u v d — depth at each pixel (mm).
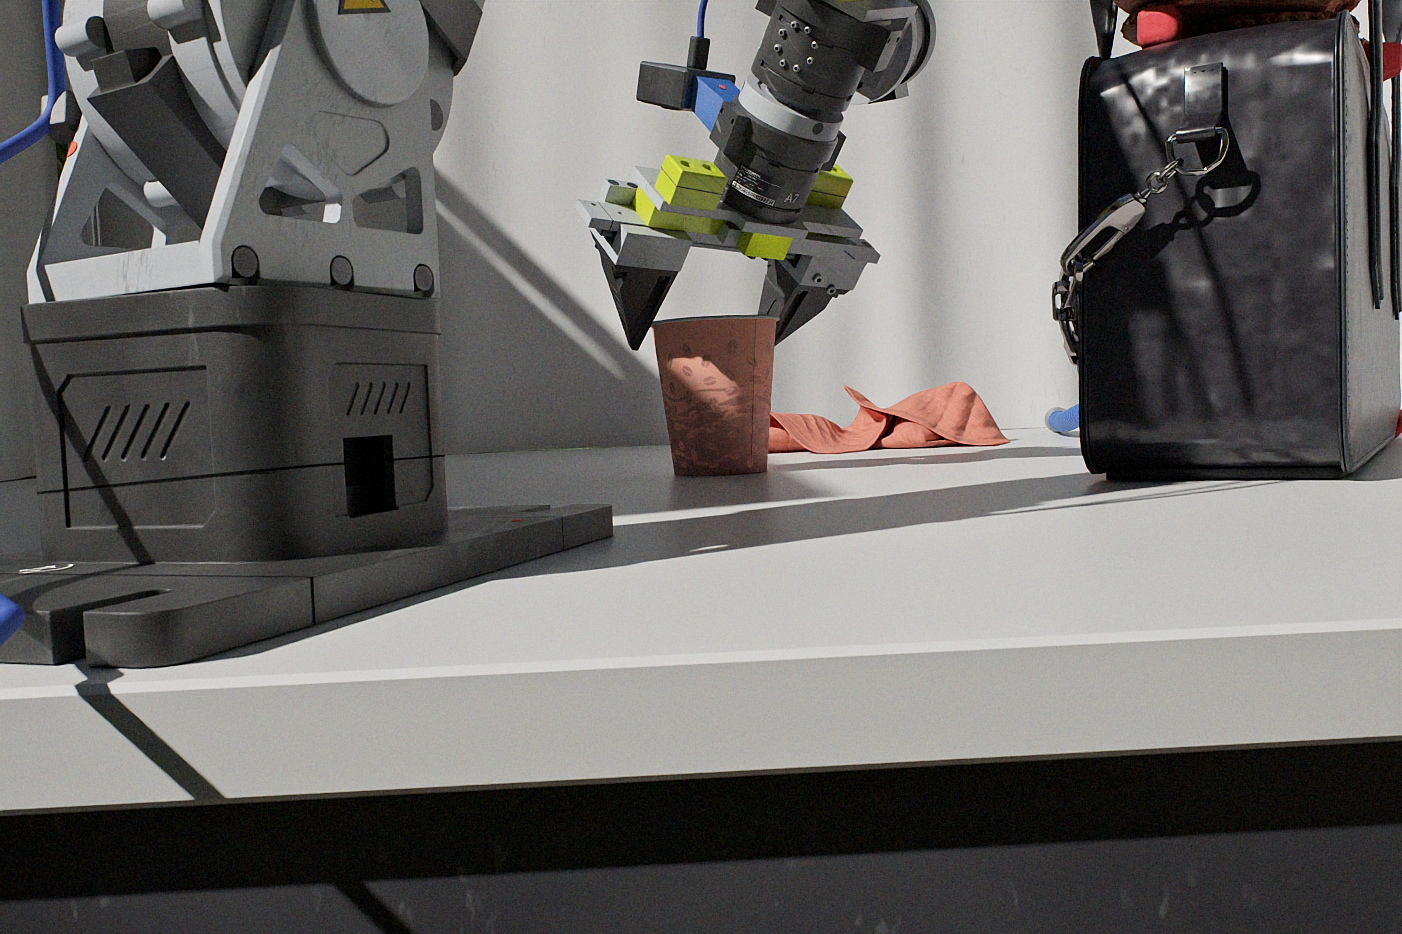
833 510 468
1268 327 499
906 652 214
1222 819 227
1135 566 293
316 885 222
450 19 349
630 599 277
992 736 215
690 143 1271
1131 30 584
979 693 215
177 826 221
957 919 227
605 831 224
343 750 211
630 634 235
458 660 217
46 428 307
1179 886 228
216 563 291
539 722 212
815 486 597
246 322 286
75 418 304
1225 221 509
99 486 303
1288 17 544
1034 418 1299
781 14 635
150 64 304
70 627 232
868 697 214
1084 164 539
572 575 320
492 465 978
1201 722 216
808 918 226
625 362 1281
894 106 1280
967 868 226
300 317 292
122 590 252
